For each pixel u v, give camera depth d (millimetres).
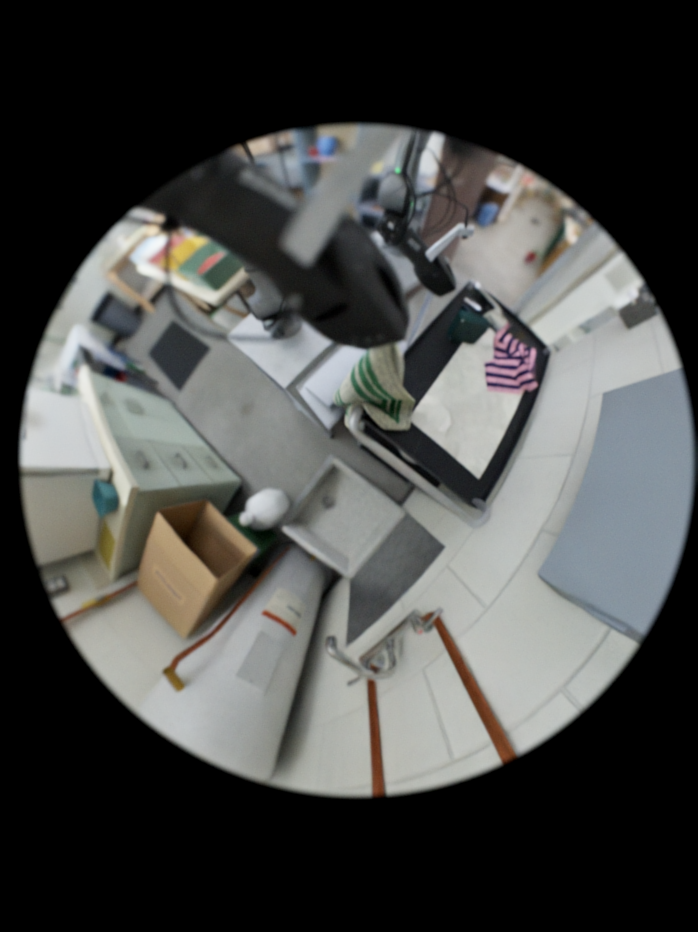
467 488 467
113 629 251
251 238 65
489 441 472
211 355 1334
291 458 1300
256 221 56
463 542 482
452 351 482
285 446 1303
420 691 219
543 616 168
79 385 414
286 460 1300
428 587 470
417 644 334
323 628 788
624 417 131
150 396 986
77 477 257
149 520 544
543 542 258
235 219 51
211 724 130
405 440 472
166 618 450
